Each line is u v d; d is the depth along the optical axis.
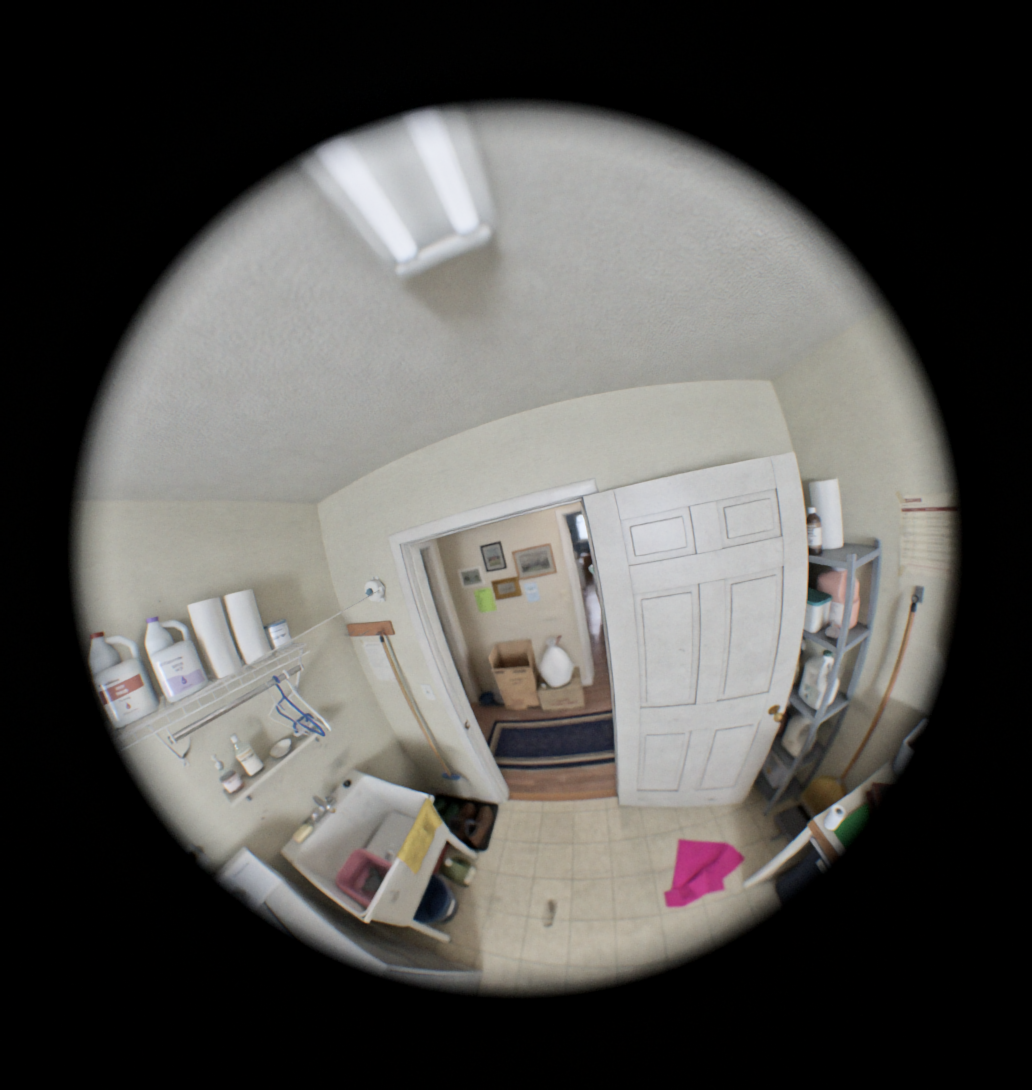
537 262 0.239
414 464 0.959
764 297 0.211
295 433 0.489
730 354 0.476
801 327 0.242
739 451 0.687
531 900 0.439
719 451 0.710
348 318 0.252
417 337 0.366
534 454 0.860
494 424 0.874
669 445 0.755
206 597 0.451
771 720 0.529
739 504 0.567
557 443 0.839
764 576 0.553
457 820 0.958
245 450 0.418
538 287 0.298
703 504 0.622
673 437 0.747
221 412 0.255
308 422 0.477
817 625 0.462
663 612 0.736
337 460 0.762
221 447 0.341
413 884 0.337
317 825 0.418
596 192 0.105
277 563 0.819
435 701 1.096
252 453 0.449
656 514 0.709
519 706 2.205
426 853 0.464
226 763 0.288
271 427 0.408
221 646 0.394
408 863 0.376
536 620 2.413
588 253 0.219
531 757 1.551
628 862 0.544
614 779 1.147
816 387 0.374
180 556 0.366
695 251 0.170
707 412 0.698
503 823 0.972
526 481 0.878
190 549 0.409
